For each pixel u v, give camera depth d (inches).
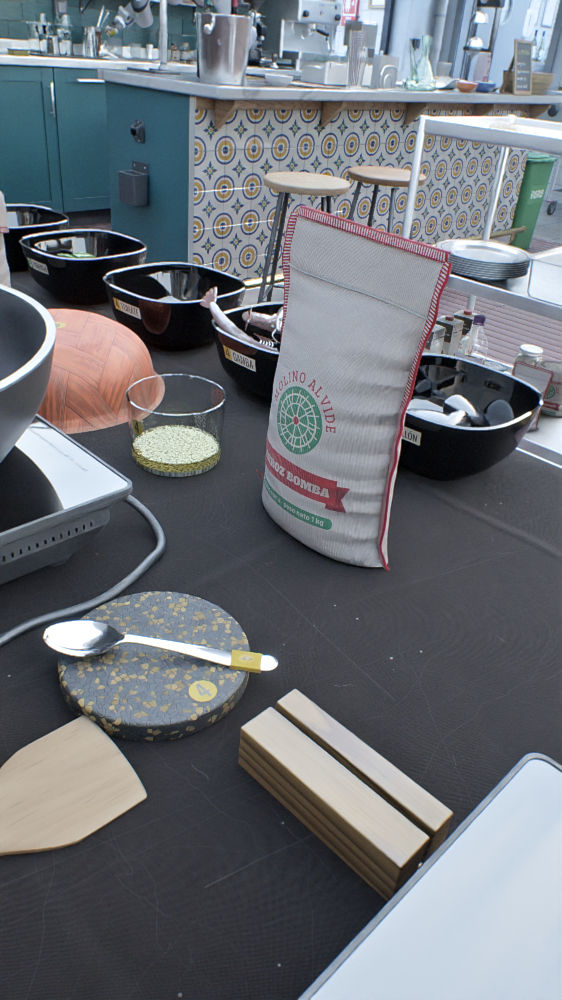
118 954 11.73
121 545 21.00
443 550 21.97
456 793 14.76
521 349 88.91
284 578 20.26
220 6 169.31
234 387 31.06
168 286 36.95
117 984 11.37
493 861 10.92
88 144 171.21
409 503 24.11
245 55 104.01
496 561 21.69
